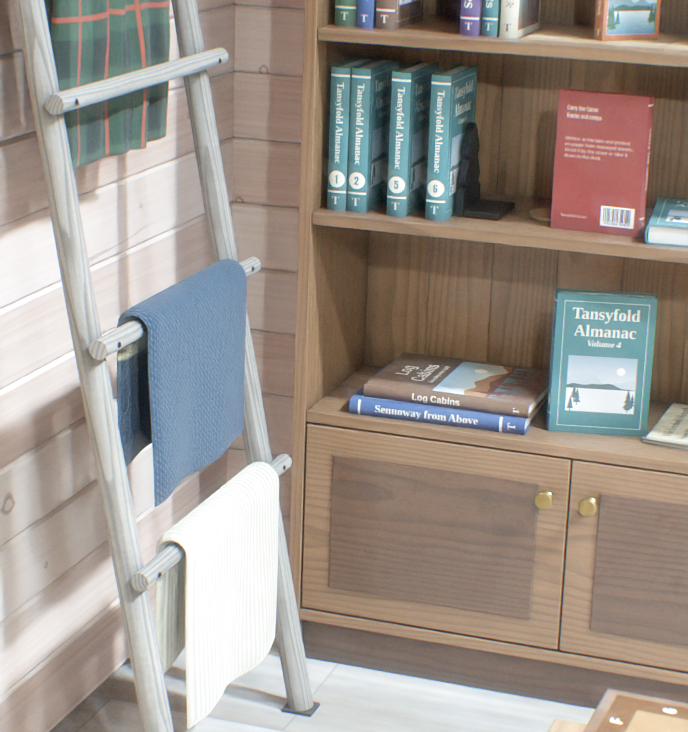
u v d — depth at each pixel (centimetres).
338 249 331.3
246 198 354.4
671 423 320.1
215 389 286.9
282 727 313.4
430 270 344.7
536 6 313.2
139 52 279.8
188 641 274.9
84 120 265.6
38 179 281.5
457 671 330.2
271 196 352.6
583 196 307.1
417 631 328.6
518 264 339.1
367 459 323.5
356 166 315.0
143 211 318.3
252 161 352.1
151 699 267.4
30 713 300.7
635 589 313.4
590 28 320.0
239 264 294.9
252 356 305.8
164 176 324.7
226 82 345.9
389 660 333.9
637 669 317.1
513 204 322.9
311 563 332.0
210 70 338.2
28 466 289.7
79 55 261.1
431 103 308.1
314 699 323.6
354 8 309.2
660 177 326.9
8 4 266.7
